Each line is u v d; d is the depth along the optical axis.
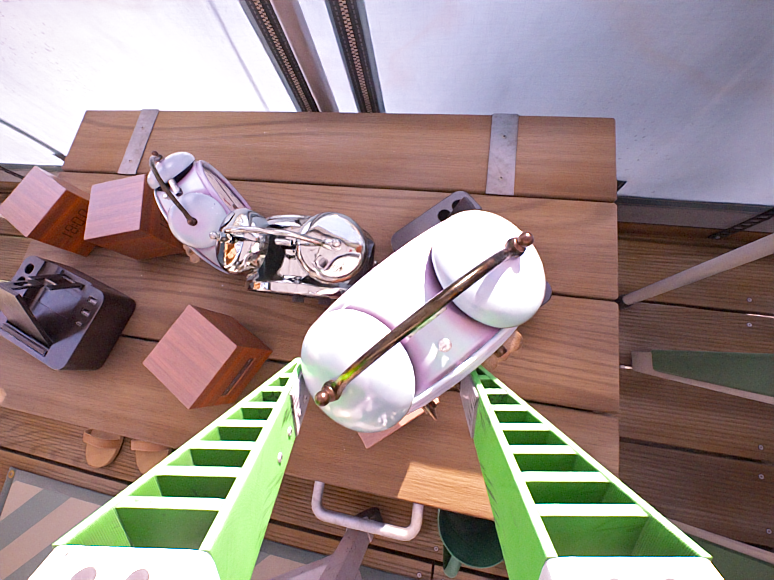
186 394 0.290
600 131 0.369
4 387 0.399
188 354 0.299
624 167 0.550
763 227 0.657
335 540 0.698
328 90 0.434
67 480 0.816
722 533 0.605
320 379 0.118
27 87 0.575
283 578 0.517
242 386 0.346
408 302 0.120
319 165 0.412
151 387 0.371
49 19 0.435
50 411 0.382
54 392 0.387
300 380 0.129
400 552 0.687
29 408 0.387
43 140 0.754
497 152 0.379
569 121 0.378
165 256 0.412
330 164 0.410
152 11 0.407
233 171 0.429
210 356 0.296
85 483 0.808
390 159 0.399
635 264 0.747
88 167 0.470
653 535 0.073
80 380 0.386
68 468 0.826
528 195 0.365
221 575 0.071
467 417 0.130
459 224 0.118
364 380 0.109
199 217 0.280
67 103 0.609
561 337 0.322
